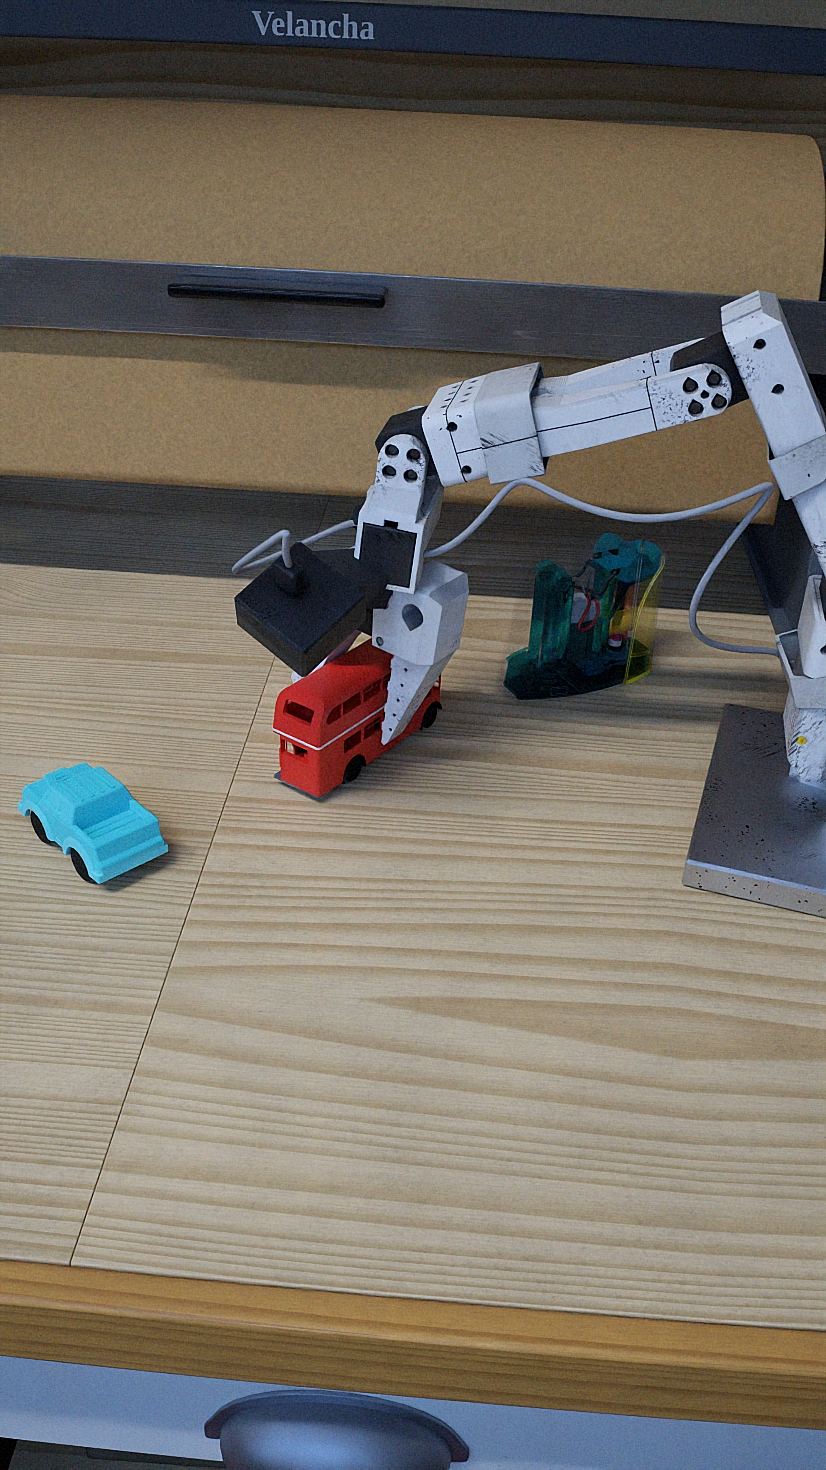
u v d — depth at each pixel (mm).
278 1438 468
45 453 782
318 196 710
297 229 711
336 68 866
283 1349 415
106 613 824
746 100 858
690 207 702
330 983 545
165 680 755
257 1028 521
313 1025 524
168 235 715
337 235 710
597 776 687
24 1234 434
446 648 627
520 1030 526
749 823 628
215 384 752
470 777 682
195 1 745
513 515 989
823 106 856
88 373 754
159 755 687
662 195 704
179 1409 488
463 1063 509
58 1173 456
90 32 757
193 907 583
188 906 584
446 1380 418
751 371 520
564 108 869
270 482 782
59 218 716
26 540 915
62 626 807
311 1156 468
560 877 612
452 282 700
